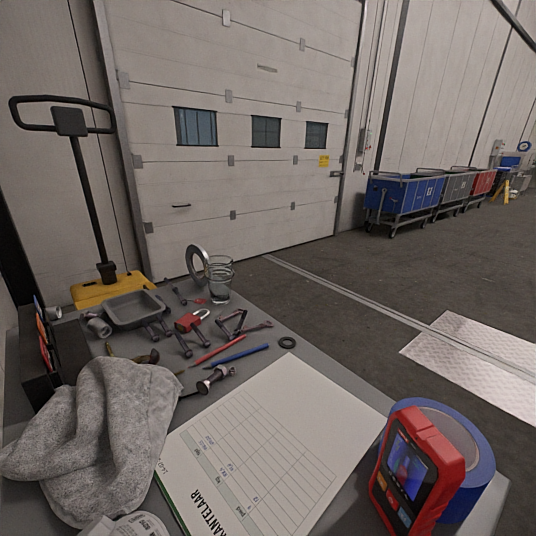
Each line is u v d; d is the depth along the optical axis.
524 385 1.661
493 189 7.653
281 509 0.314
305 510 0.314
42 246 2.112
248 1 2.403
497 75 6.660
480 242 4.272
